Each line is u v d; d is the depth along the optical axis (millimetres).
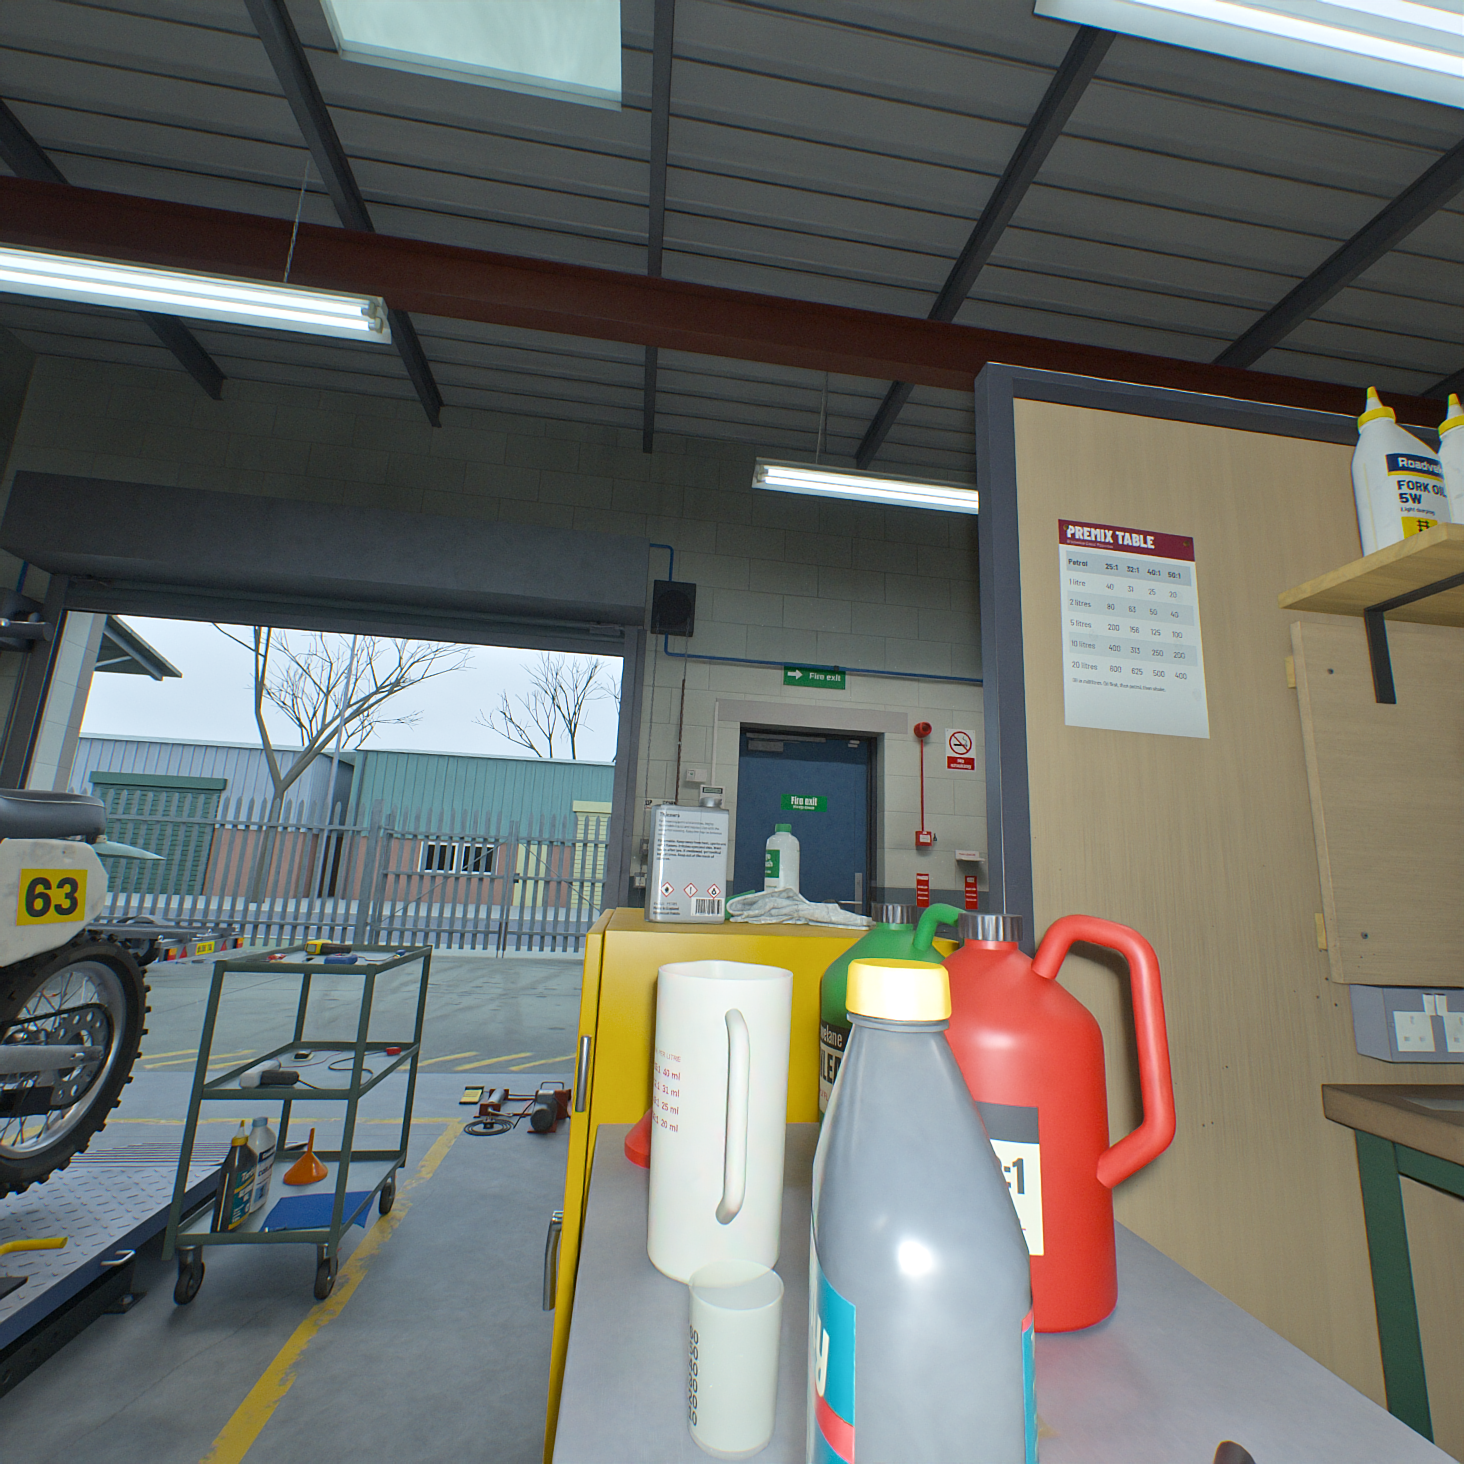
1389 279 3312
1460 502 958
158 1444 1395
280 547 3798
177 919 9009
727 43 2490
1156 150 2785
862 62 2530
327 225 3266
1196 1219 855
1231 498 1070
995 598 973
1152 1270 522
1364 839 945
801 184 2981
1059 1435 359
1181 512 1051
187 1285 1824
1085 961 896
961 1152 214
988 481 1014
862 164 2888
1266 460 1093
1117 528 1019
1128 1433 362
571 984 7462
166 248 3029
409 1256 2107
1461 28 1612
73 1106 2036
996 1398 182
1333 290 3205
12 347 4038
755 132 2782
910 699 4593
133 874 9070
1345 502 1100
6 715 3809
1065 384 1061
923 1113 224
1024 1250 200
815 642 4573
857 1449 185
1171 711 975
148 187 3118
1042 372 1058
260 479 4252
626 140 2833
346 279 3057
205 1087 1930
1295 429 1138
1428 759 984
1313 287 3308
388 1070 2166
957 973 527
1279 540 1068
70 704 3991
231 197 3148
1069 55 2479
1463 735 1001
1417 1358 788
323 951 2380
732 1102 456
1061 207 3033
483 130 2818
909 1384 183
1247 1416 378
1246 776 982
